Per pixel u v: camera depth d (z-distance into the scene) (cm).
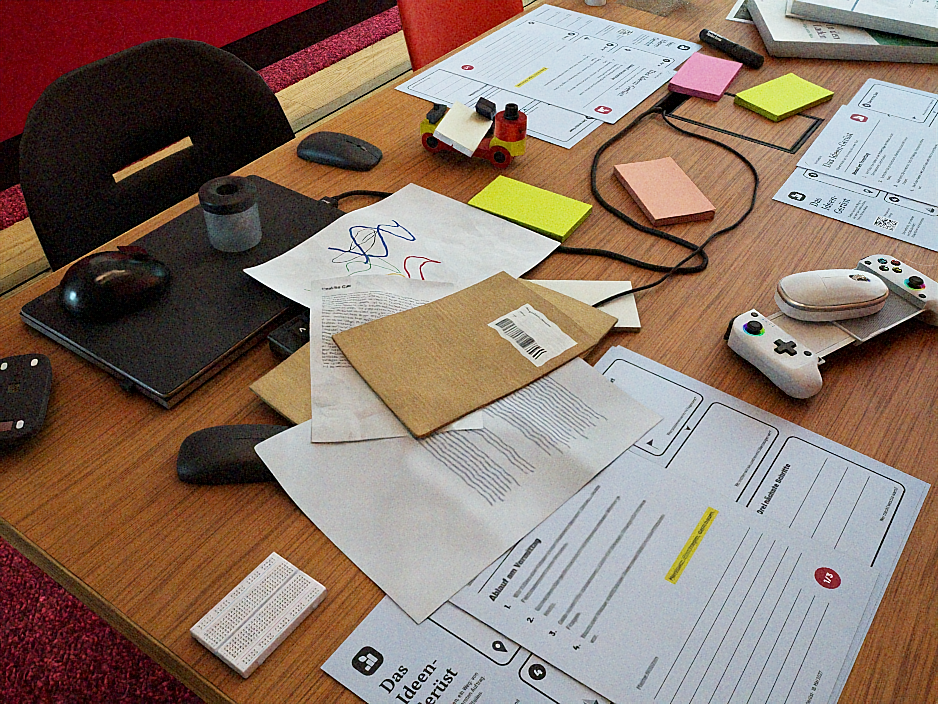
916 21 137.6
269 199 102.3
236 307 87.3
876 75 134.7
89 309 84.2
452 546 68.4
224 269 92.0
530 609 64.4
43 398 76.9
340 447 75.3
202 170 128.9
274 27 237.1
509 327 86.3
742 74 134.4
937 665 61.7
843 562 67.8
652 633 63.1
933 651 62.5
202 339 83.6
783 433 78.1
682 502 72.0
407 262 94.4
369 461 74.4
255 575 65.4
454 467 73.7
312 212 100.4
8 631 143.8
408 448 75.2
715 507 71.7
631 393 81.7
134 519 70.3
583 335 85.3
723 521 70.6
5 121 184.9
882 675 61.1
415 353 83.6
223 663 61.2
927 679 60.9
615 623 63.6
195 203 105.3
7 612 146.6
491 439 75.8
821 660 61.7
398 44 299.6
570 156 114.8
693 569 67.2
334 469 73.8
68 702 134.7
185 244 95.3
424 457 74.5
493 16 174.3
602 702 59.3
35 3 180.3
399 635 62.8
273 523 70.2
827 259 98.2
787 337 83.0
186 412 79.3
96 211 116.4
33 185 107.5
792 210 105.7
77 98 112.9
